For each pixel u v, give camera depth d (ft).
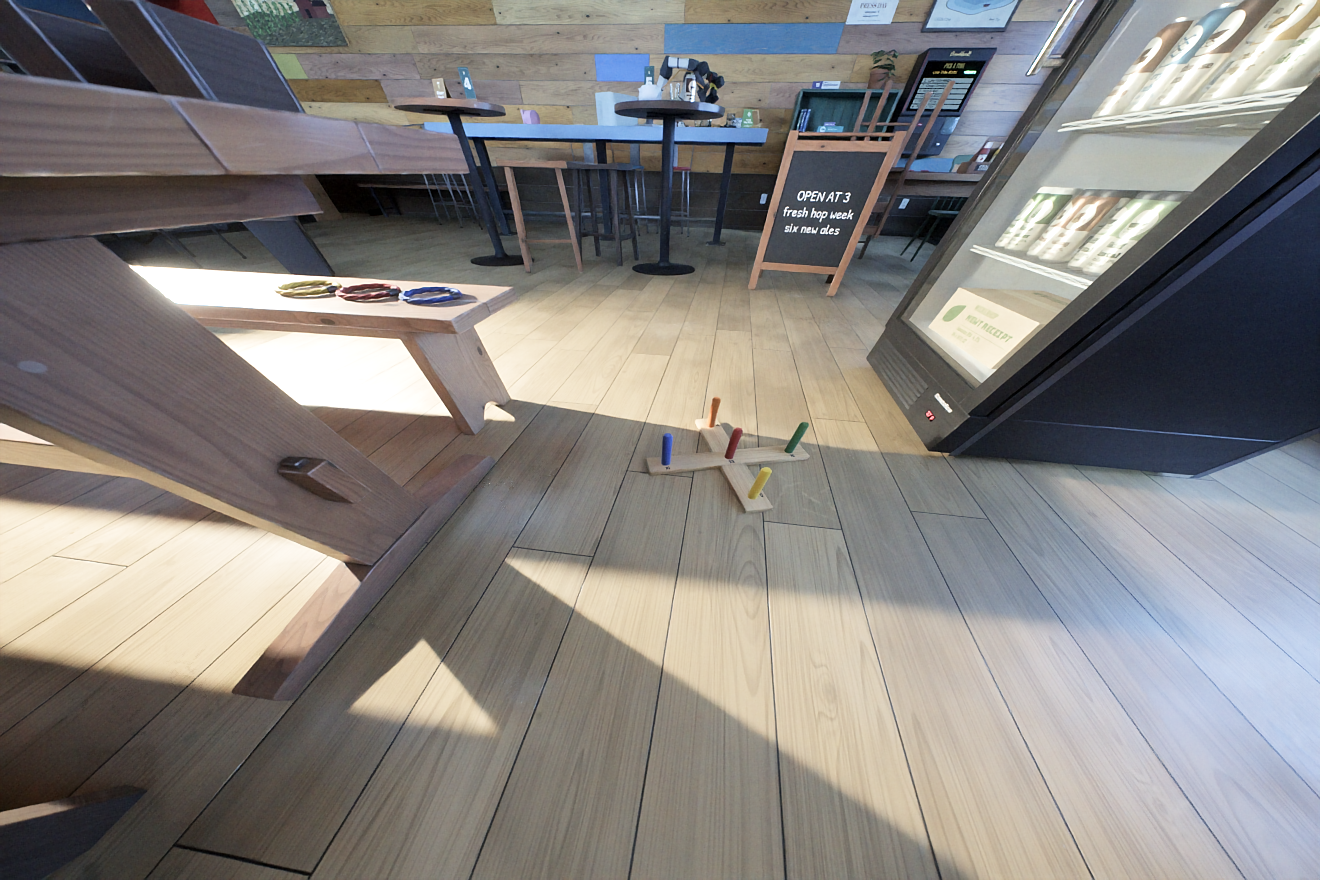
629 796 1.466
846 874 1.316
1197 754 1.617
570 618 2.040
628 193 8.621
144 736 1.582
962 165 8.723
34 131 0.547
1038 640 2.002
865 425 3.690
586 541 2.463
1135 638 2.023
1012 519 2.712
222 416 1.277
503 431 3.461
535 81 12.966
